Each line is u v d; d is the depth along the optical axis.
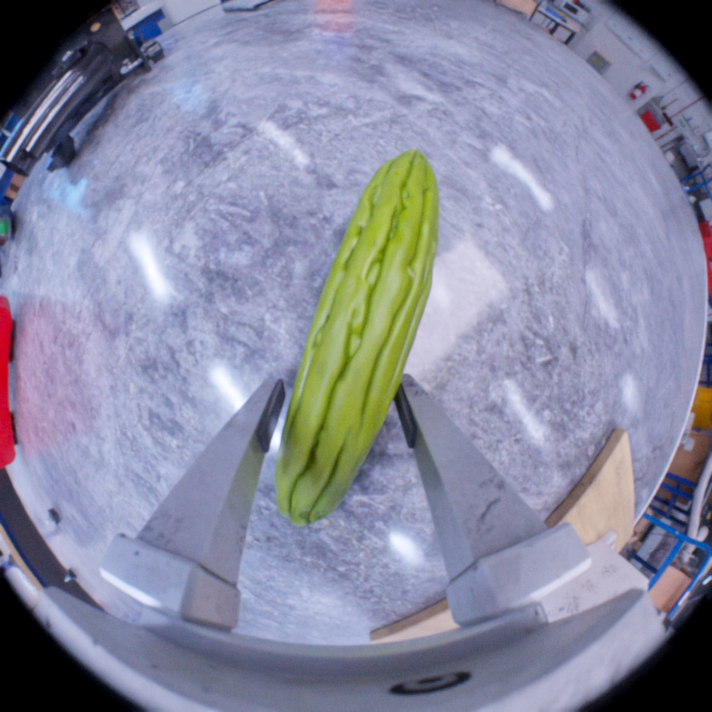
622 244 0.119
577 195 0.115
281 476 0.077
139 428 0.100
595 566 0.083
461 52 0.109
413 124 0.107
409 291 0.073
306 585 0.107
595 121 0.121
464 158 0.109
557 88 0.117
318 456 0.072
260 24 0.094
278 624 0.107
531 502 0.115
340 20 0.100
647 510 0.872
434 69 0.107
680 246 0.137
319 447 0.072
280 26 0.096
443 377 0.110
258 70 0.099
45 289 0.089
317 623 0.108
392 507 0.109
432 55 0.107
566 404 0.115
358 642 0.111
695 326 0.142
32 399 0.087
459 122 0.109
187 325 0.102
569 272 0.114
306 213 0.105
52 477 0.088
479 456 0.052
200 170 0.100
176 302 0.101
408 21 0.104
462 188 0.109
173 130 0.096
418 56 0.106
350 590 0.109
